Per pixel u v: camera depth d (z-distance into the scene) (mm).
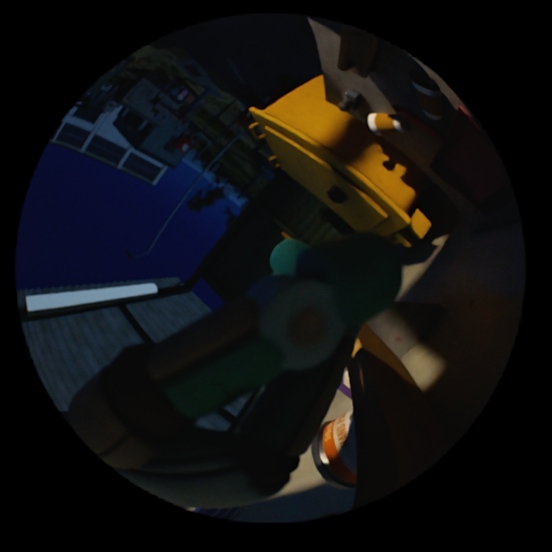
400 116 312
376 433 64
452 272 423
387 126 353
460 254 425
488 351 146
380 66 209
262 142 2492
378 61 191
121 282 1387
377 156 549
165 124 7017
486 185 220
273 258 90
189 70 2256
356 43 144
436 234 708
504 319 137
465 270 360
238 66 1642
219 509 182
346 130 571
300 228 1760
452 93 100
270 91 1969
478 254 324
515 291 122
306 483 226
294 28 605
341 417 174
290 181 1774
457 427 96
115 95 4431
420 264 692
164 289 1616
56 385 338
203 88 3000
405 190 530
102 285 1180
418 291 564
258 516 134
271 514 138
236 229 1851
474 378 143
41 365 306
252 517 129
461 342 237
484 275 264
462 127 170
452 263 449
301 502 163
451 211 662
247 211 1815
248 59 1395
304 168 810
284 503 177
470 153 208
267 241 1829
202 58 1654
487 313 201
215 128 6317
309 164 721
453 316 313
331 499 138
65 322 679
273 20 520
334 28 139
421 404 151
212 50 1354
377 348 236
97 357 736
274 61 1265
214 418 937
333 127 580
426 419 111
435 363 272
